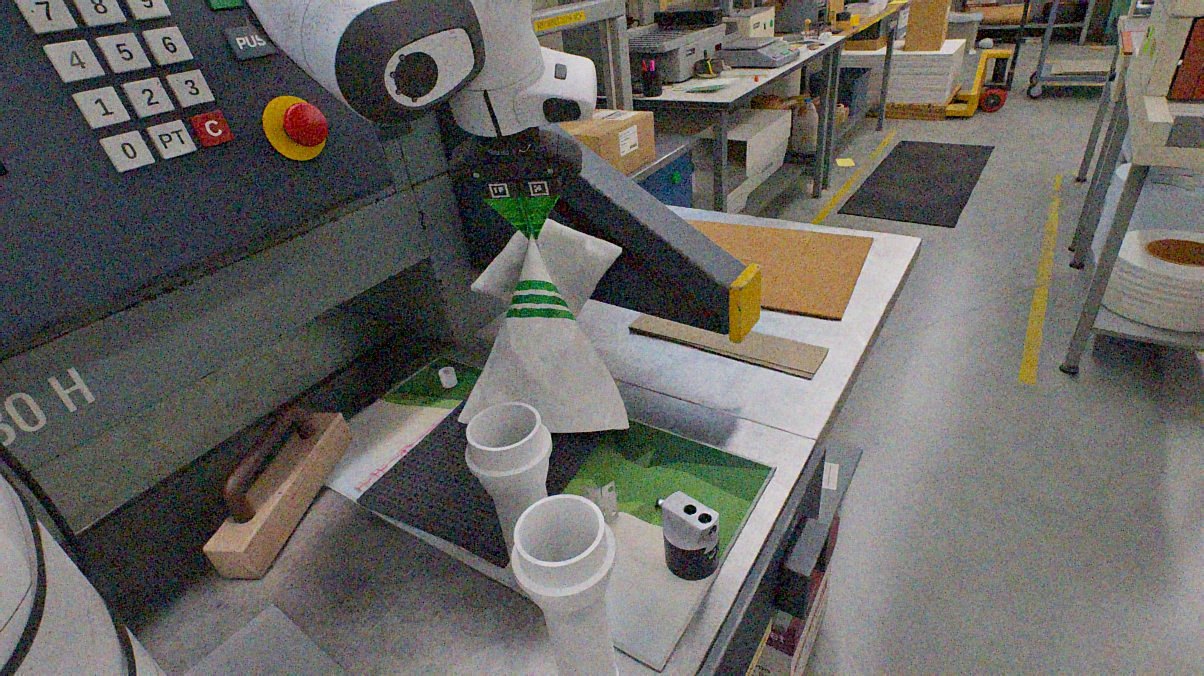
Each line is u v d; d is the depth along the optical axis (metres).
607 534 0.425
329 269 0.749
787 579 0.622
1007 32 7.645
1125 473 1.773
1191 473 1.750
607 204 0.745
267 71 0.579
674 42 2.537
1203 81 1.764
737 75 2.665
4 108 0.441
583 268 0.766
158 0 0.507
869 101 5.175
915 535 1.664
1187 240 2.105
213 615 0.584
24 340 0.526
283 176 0.594
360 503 0.670
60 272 0.467
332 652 0.540
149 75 0.507
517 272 0.762
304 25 0.427
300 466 0.678
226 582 0.615
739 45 2.804
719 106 2.328
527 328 0.692
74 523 0.705
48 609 0.255
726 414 0.757
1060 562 1.556
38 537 0.243
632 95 2.553
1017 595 1.493
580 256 0.750
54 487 0.762
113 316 0.576
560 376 0.701
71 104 0.469
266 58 0.578
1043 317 2.470
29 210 0.452
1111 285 2.111
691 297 0.743
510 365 0.705
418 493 0.671
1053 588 1.499
